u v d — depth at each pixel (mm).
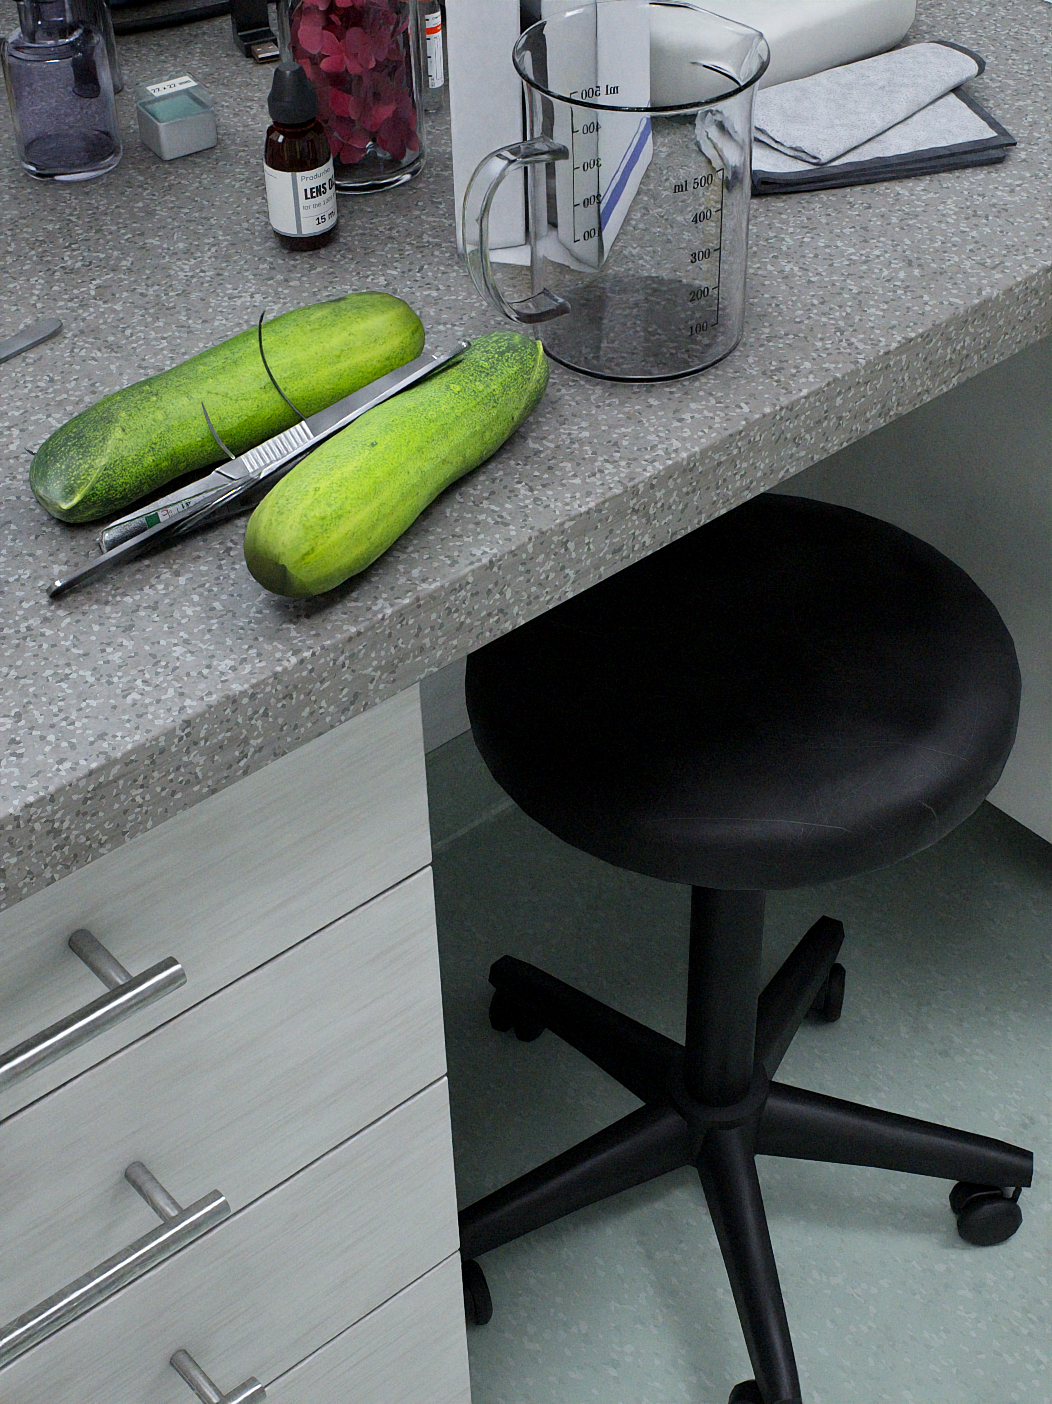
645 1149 1582
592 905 1920
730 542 1386
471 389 823
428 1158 1067
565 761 1245
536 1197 1564
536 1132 1734
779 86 1045
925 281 947
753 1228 1530
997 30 1141
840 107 1036
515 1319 1604
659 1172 1600
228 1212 898
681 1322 1599
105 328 934
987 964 1857
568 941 1889
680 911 1912
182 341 924
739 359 903
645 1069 1638
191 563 806
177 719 740
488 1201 1569
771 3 1052
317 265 970
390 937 953
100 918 823
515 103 930
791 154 1016
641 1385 1560
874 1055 1785
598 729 1256
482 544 811
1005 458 1597
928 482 1674
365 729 870
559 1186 1567
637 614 1333
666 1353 1580
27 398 894
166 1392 1018
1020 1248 1640
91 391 896
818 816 1208
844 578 1356
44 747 731
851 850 1212
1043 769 1719
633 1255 1644
